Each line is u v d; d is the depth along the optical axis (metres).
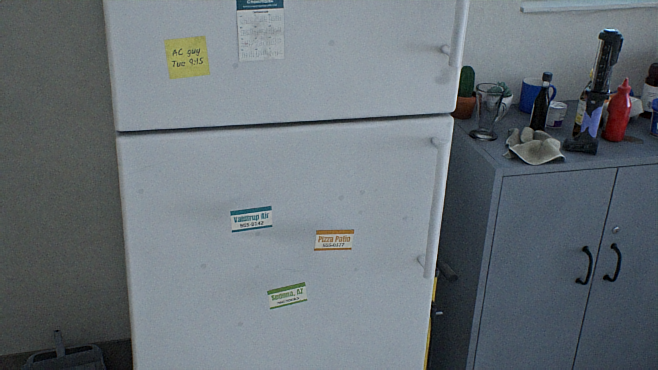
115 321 2.535
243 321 1.765
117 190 2.336
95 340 2.547
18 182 2.248
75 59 2.137
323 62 1.539
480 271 2.247
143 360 1.740
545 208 2.206
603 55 2.100
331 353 1.874
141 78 1.459
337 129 1.613
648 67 2.639
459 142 2.315
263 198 1.639
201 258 1.664
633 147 2.272
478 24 2.405
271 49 1.499
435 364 2.644
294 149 1.607
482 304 2.309
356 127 1.623
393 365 1.943
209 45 1.465
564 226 2.253
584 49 2.544
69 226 2.348
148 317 1.695
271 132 1.578
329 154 1.634
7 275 2.366
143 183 1.553
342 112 1.598
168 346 1.742
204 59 1.474
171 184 1.570
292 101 1.559
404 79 1.602
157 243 1.621
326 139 1.616
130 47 1.429
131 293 1.659
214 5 1.435
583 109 2.263
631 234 2.332
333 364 1.891
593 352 2.513
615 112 2.262
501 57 2.477
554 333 2.432
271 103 1.549
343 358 1.891
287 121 1.578
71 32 2.104
